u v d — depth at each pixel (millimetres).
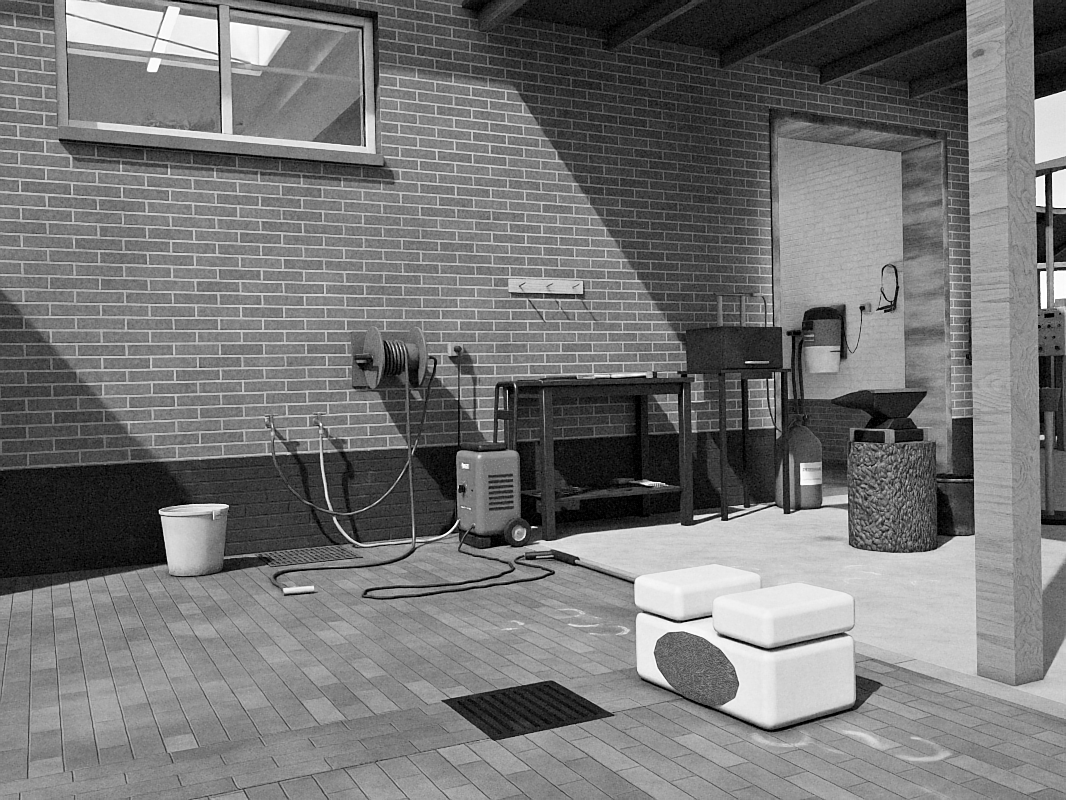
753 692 2355
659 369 6175
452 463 5532
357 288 5276
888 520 4644
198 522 4419
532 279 5748
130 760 2251
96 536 4691
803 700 2371
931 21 5935
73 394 4643
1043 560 4368
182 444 4869
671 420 6218
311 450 5165
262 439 5048
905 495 4626
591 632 3302
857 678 2738
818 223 9328
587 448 5936
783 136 7065
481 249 5610
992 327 2668
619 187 6035
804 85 6715
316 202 5172
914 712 2454
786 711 2341
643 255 6117
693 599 2618
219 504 4679
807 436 6211
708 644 2490
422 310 5447
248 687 2783
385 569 4511
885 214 8593
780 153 9773
